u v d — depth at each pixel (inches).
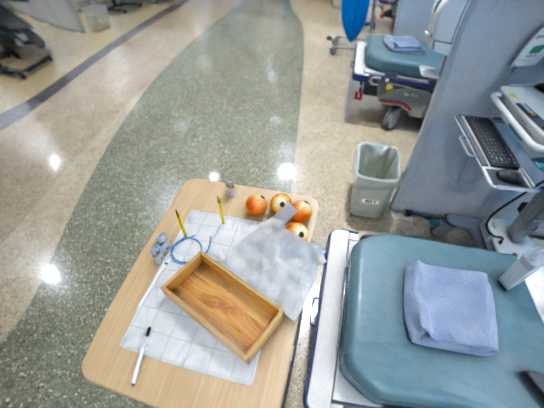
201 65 152.08
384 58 96.08
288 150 106.19
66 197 92.57
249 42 171.58
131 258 77.83
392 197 90.84
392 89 104.37
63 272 74.83
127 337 31.00
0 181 98.62
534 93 49.09
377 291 43.35
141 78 144.85
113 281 73.48
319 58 155.78
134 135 113.17
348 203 89.45
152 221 85.80
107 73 152.03
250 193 44.59
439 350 37.53
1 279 73.14
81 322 66.22
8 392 57.26
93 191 94.04
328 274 50.80
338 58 155.84
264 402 27.13
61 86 146.83
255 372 28.92
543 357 36.53
